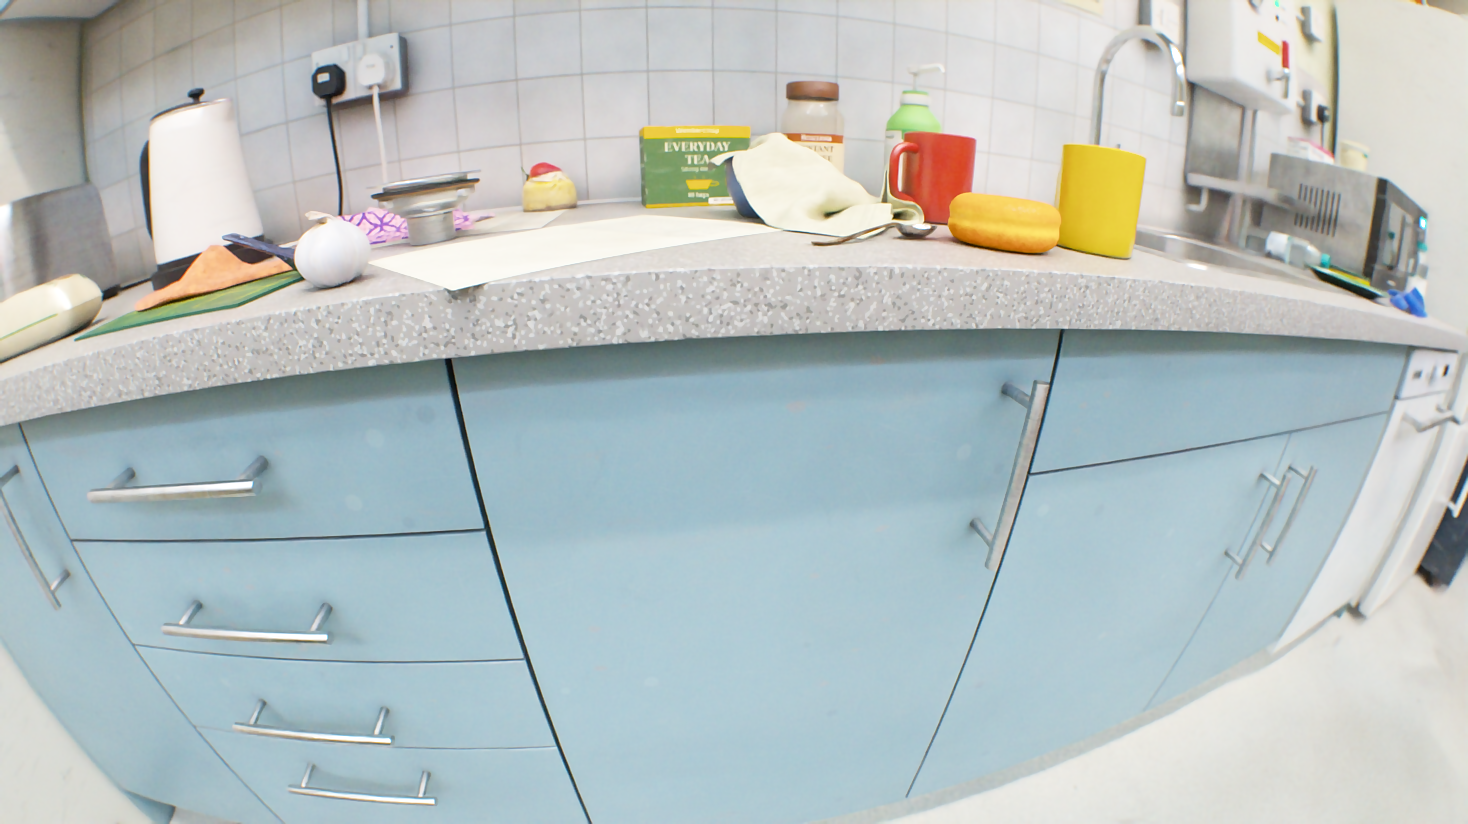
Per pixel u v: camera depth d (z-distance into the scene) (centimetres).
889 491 42.7
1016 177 89.0
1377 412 56.8
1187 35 76.5
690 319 30.1
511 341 29.0
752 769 58.6
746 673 50.0
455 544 38.8
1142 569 55.4
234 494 29.4
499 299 27.8
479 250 38.9
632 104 75.7
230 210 49.2
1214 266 44.8
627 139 78.0
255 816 55.1
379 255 42.8
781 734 55.9
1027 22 75.8
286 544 36.4
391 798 47.5
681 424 37.3
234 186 49.1
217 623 38.8
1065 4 74.4
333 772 50.5
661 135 64.5
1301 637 98.0
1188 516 53.1
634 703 49.7
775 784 61.3
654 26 70.7
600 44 70.8
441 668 44.4
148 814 55.7
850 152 83.7
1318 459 56.4
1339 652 89.3
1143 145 88.5
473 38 66.9
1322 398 50.4
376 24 62.4
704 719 52.5
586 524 39.7
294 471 34.0
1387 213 59.6
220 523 34.6
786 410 38.1
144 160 45.3
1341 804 55.0
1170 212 96.0
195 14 51.9
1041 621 55.3
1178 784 75.0
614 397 35.7
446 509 37.3
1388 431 59.3
